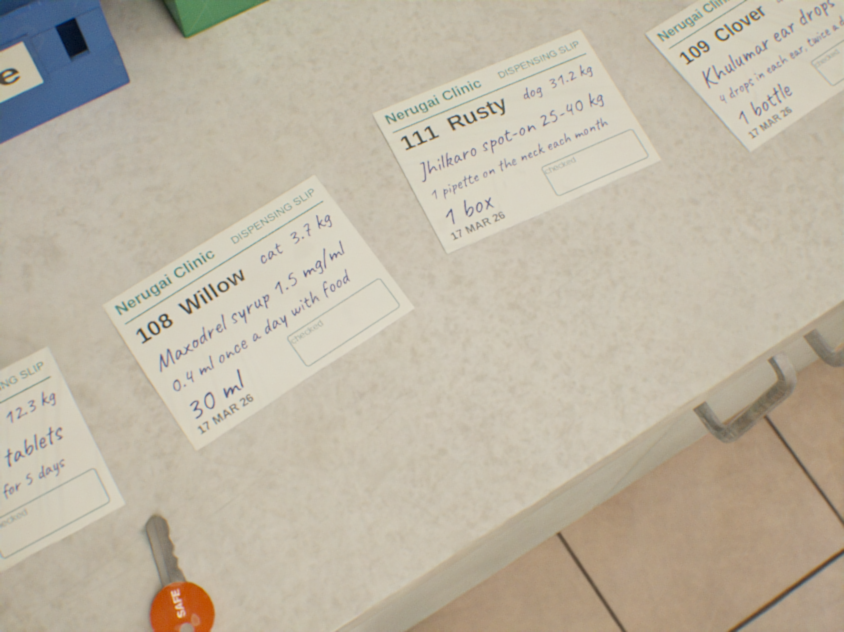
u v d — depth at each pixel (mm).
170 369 456
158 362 456
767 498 1359
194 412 450
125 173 486
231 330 462
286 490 441
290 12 516
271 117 497
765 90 509
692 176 494
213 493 440
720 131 502
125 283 469
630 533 1340
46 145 489
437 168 490
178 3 484
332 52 510
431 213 483
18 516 433
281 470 444
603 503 1351
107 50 472
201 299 466
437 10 519
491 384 459
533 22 519
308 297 468
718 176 495
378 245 478
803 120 506
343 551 434
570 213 486
